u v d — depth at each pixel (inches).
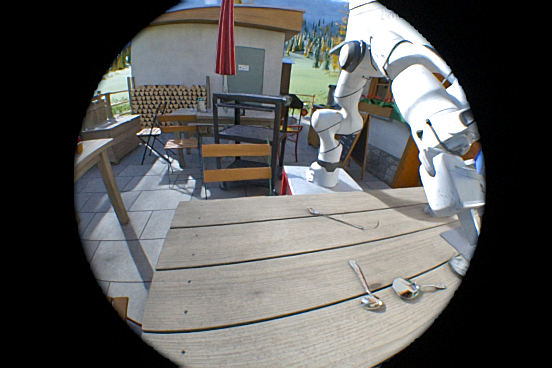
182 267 16.19
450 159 7.65
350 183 41.15
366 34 110.78
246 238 20.30
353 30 122.86
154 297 13.17
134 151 116.13
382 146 109.27
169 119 70.41
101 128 86.03
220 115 92.33
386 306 14.36
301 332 12.37
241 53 155.59
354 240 21.58
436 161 7.72
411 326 12.52
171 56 141.89
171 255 17.08
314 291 15.46
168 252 17.33
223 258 17.63
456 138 8.65
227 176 41.00
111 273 40.64
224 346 11.00
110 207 63.55
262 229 21.83
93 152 38.37
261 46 156.51
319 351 11.22
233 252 18.42
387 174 106.35
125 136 104.16
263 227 22.15
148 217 62.07
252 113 108.12
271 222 23.10
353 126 32.71
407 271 17.79
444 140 8.86
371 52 19.35
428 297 14.90
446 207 6.98
